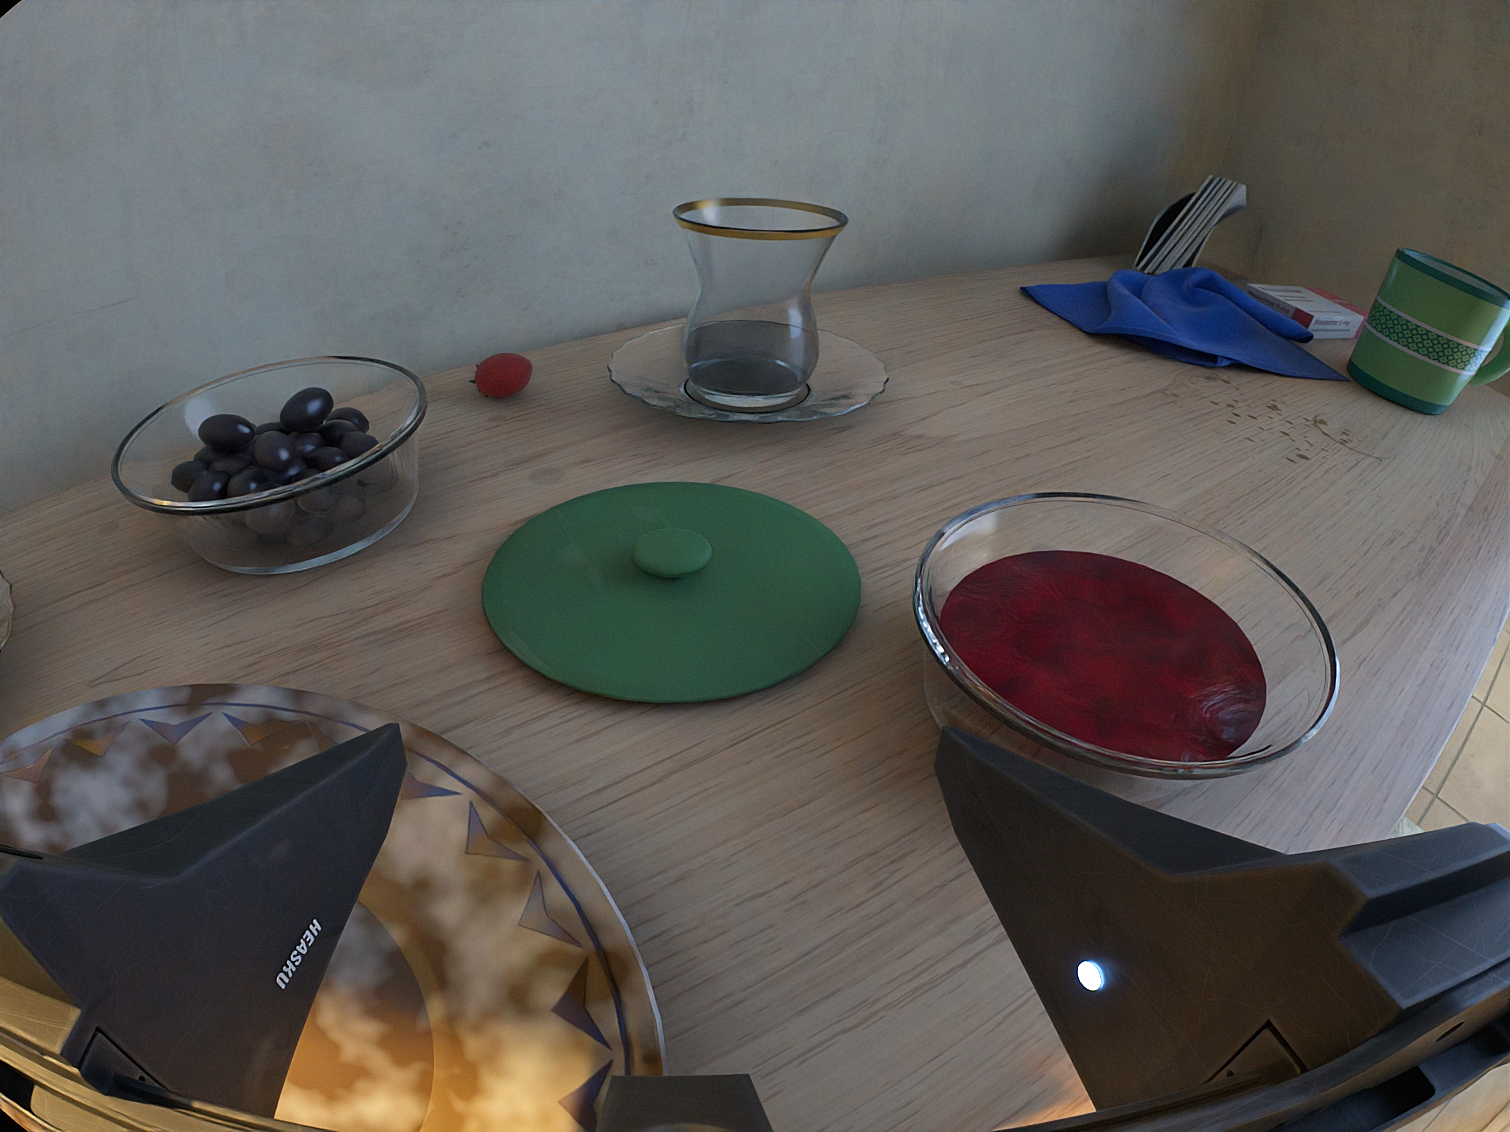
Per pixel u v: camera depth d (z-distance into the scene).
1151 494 0.289
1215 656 0.185
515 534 0.237
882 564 0.245
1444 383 0.374
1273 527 0.278
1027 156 0.472
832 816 0.172
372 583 0.223
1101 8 0.390
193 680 0.187
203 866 0.063
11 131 0.148
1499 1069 0.511
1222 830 0.170
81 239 0.206
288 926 0.077
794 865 0.161
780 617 0.213
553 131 0.295
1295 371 0.414
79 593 0.208
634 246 0.368
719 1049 0.126
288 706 0.163
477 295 0.338
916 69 0.368
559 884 0.137
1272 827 0.170
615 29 0.268
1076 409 0.342
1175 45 0.454
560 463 0.280
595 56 0.275
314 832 0.085
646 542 0.219
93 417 0.259
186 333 0.264
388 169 0.267
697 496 0.256
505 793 0.151
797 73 0.335
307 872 0.083
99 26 0.136
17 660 0.182
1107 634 0.189
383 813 0.104
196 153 0.212
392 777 0.110
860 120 0.379
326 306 0.297
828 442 0.302
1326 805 0.175
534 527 0.239
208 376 0.284
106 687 0.180
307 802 0.084
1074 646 0.185
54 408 0.244
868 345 0.381
